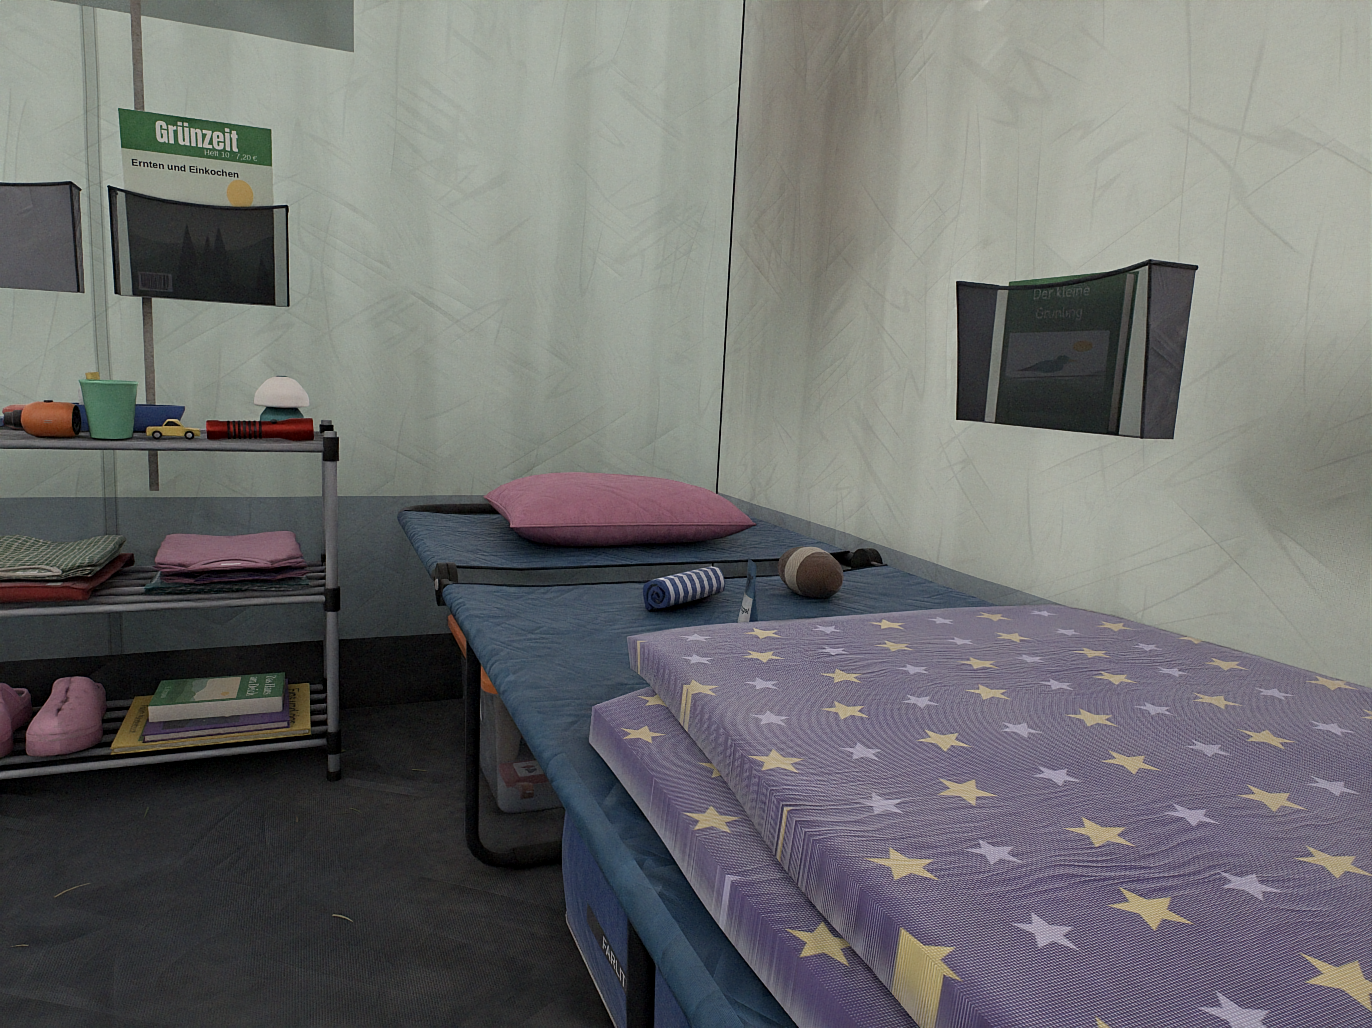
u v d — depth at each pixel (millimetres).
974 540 1206
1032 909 367
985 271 1175
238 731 1391
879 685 632
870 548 1358
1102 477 1009
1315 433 802
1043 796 471
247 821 1288
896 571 1276
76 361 1468
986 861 403
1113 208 992
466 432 1732
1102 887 388
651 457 1874
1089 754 529
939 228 1272
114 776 1402
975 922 353
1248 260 851
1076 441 1040
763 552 1405
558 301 1758
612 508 1351
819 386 1567
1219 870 406
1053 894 380
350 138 1573
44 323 1440
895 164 1365
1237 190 862
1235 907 377
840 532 1518
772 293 1718
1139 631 806
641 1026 555
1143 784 492
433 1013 928
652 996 556
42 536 1493
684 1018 733
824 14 1536
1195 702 629
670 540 1403
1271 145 836
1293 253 817
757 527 1601
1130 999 314
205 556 1379
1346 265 779
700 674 630
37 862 1161
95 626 1534
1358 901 386
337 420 1637
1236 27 869
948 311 1247
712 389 1901
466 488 1747
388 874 1174
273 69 1513
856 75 1445
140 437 1337
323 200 1565
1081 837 430
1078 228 1035
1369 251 763
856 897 372
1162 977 329
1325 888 395
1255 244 844
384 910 1097
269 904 1097
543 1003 951
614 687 771
